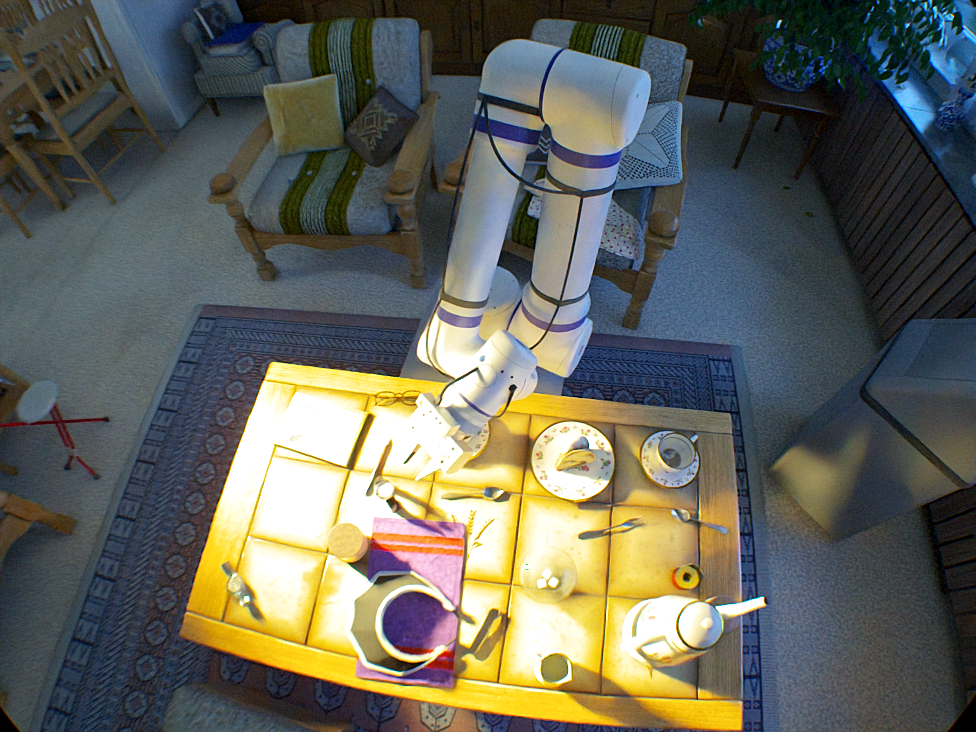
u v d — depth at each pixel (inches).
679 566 38.46
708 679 34.13
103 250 95.31
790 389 72.40
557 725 49.88
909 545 57.90
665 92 68.25
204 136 116.57
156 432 71.32
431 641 36.78
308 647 36.64
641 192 71.29
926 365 40.79
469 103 117.00
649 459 44.11
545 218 37.81
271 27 104.49
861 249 80.30
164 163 111.39
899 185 69.20
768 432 68.76
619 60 67.56
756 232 90.99
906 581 55.36
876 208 75.69
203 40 106.35
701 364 75.13
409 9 109.76
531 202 70.03
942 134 63.14
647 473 43.18
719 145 106.63
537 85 30.21
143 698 50.75
